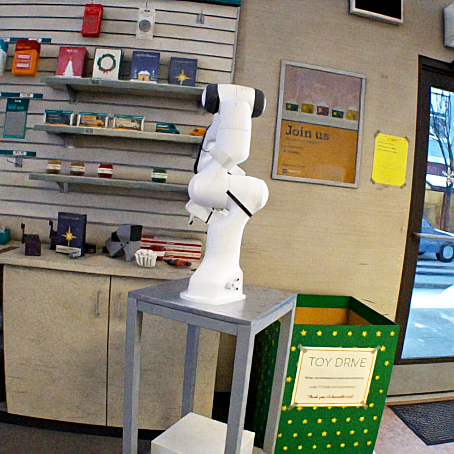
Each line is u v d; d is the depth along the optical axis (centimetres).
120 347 176.4
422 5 226.5
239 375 113.2
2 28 198.7
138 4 206.6
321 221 228.4
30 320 171.0
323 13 220.1
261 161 222.2
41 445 168.2
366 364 175.6
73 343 173.9
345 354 173.9
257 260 225.9
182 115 213.9
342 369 174.4
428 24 227.8
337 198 228.5
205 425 152.5
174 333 178.6
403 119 229.9
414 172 235.1
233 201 133.1
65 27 203.1
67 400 175.4
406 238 237.5
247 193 132.4
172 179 215.8
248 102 139.9
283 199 225.1
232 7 212.4
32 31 201.0
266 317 122.9
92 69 206.7
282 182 224.4
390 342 176.2
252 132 220.6
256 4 215.5
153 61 201.2
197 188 133.0
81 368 175.1
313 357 172.3
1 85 201.4
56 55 203.8
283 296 143.5
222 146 132.6
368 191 230.4
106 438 184.0
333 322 231.0
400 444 193.9
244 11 215.1
